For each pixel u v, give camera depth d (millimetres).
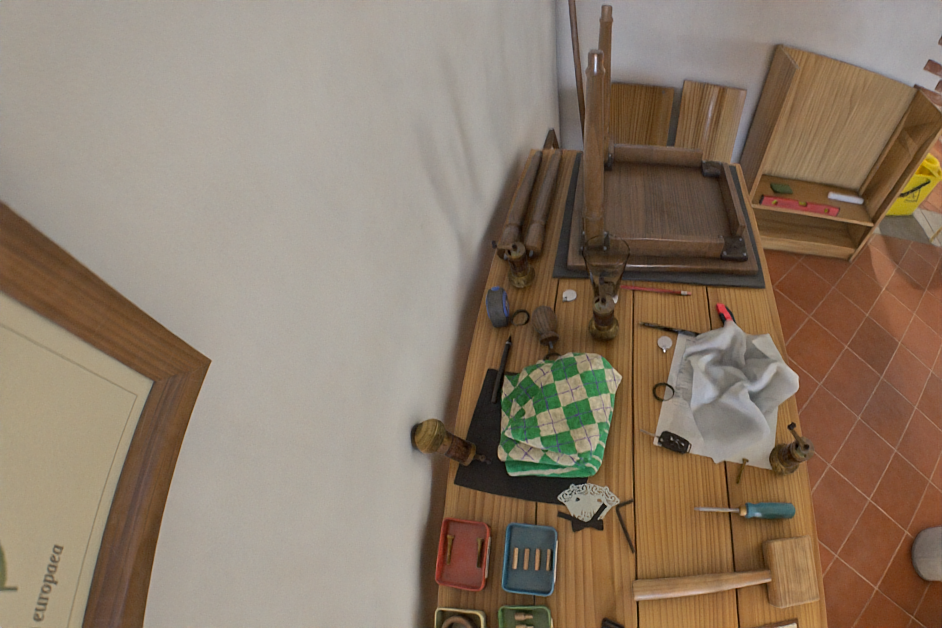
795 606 575
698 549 607
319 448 311
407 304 518
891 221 2552
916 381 1856
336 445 342
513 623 493
